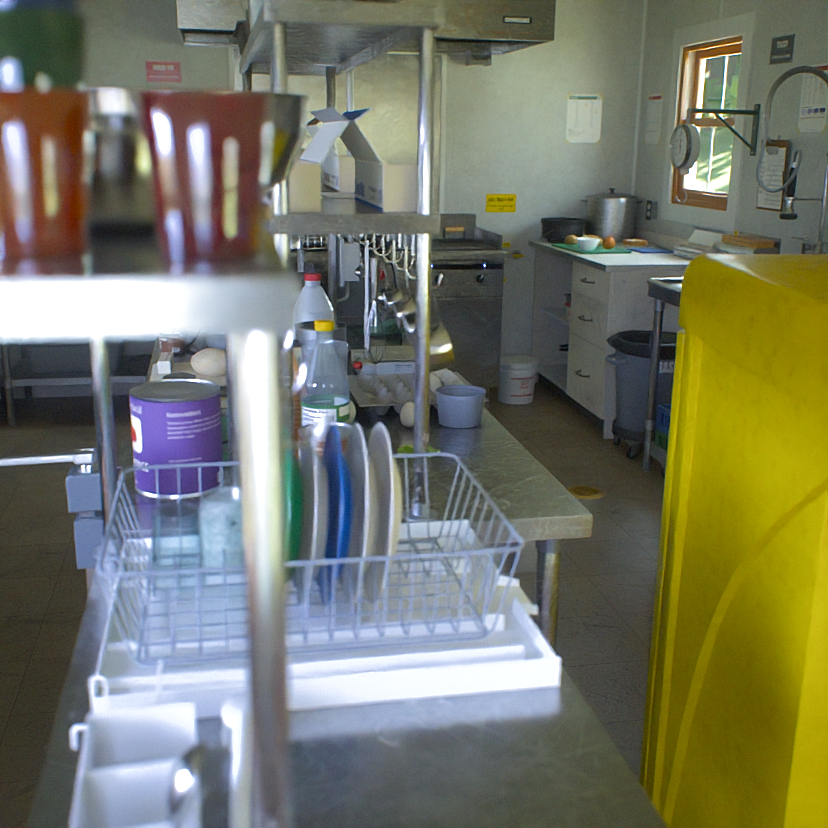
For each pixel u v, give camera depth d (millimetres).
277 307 547
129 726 893
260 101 1144
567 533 1739
